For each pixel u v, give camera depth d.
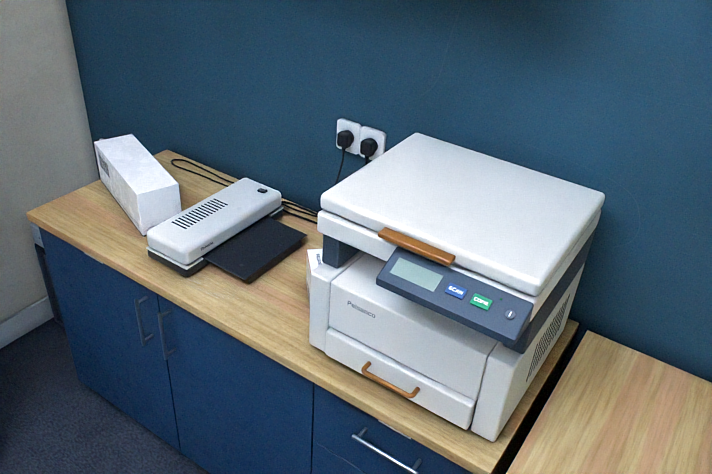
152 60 1.956
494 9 1.288
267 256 1.582
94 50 2.099
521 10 1.258
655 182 1.257
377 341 1.237
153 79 1.993
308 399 1.394
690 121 1.173
